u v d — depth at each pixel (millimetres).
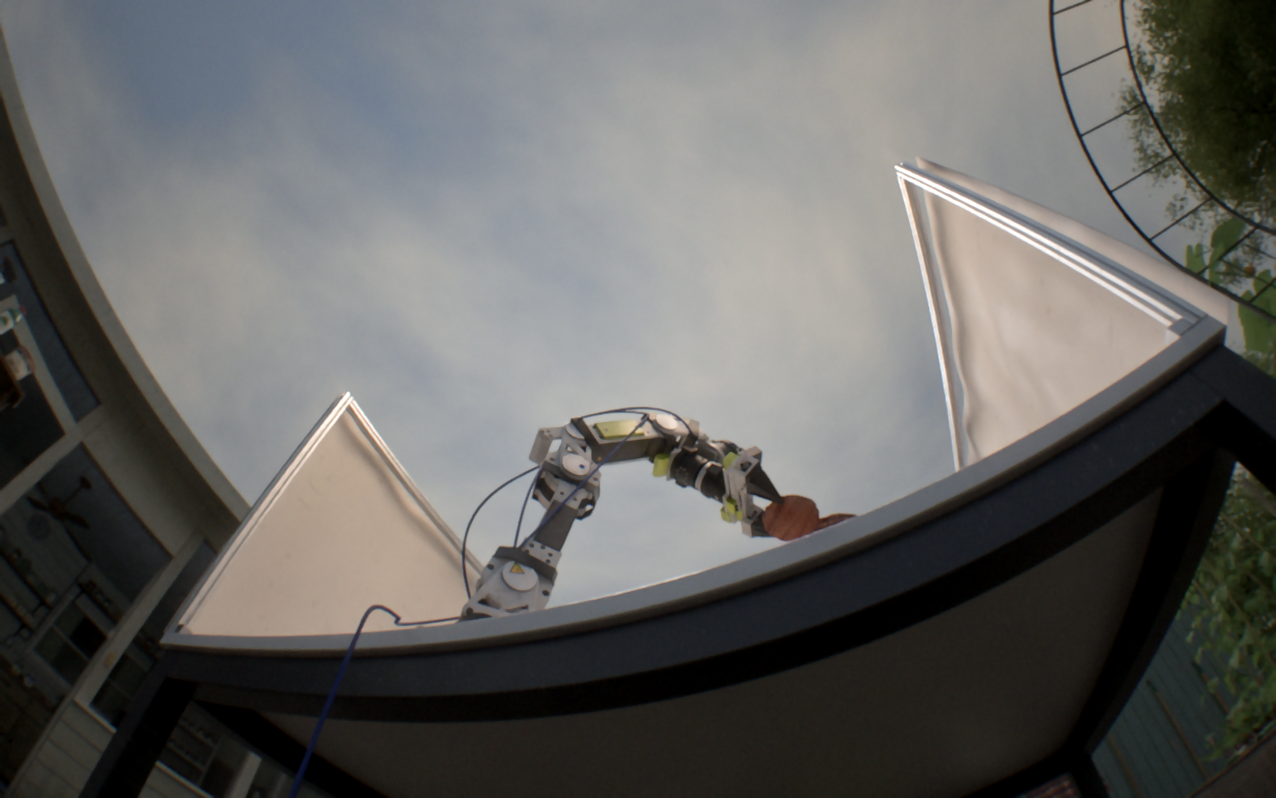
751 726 411
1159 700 2234
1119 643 401
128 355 2384
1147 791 1662
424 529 1135
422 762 475
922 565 284
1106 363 478
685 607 336
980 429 985
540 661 331
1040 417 699
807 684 382
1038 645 392
